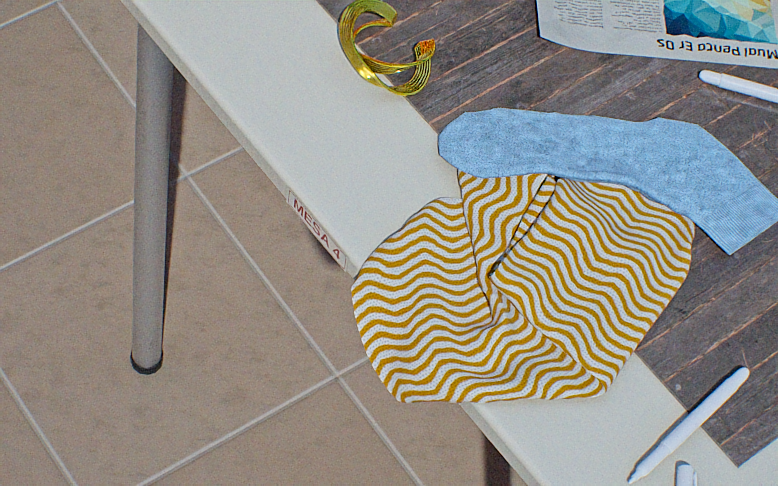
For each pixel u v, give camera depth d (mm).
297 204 1354
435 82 1415
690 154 1390
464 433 2098
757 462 1260
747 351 1307
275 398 2097
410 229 1326
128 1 1445
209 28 1425
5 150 2250
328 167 1363
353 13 1405
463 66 1427
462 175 1359
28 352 2095
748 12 1492
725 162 1391
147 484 2019
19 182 2226
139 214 1842
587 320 1292
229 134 2299
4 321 2114
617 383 1285
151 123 1712
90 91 2315
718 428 1269
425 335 1284
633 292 1308
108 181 2240
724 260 1350
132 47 2361
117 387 2083
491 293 1292
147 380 2092
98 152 2263
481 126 1381
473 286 1315
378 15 1447
